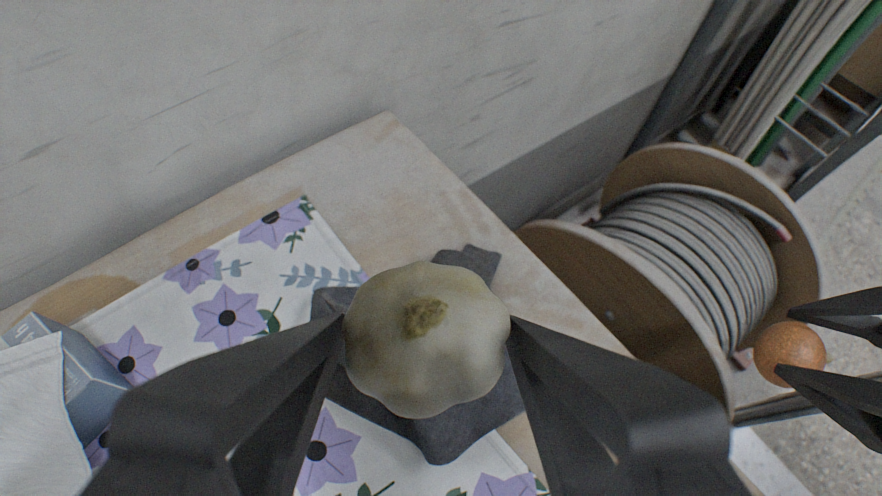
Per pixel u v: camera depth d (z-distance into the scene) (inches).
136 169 14.20
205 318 14.06
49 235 13.58
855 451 41.29
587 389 3.30
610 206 38.80
